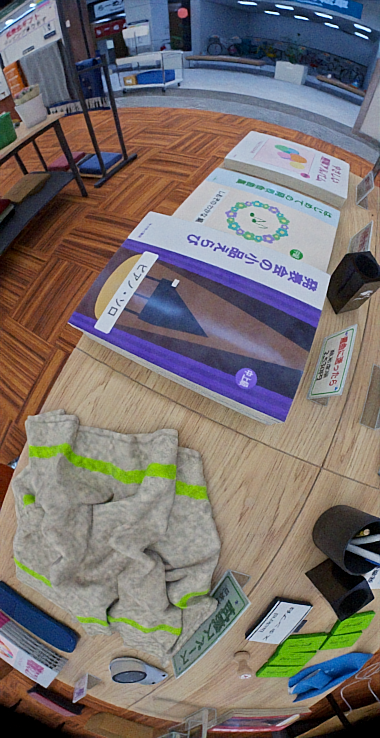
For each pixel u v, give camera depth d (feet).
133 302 1.075
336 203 1.593
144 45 9.275
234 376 0.976
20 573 0.799
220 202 1.515
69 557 0.768
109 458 1.080
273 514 1.016
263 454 1.107
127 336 1.027
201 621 0.735
